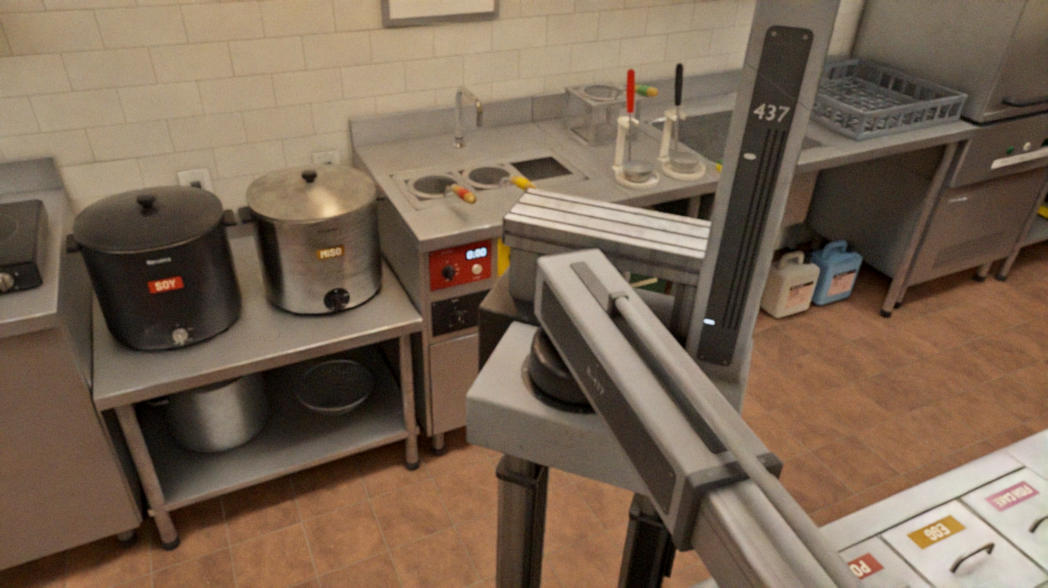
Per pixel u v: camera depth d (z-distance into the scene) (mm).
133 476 2025
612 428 808
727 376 1004
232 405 2080
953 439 2545
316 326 1962
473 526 2168
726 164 851
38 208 1806
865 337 3018
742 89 802
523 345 1062
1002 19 2534
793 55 766
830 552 563
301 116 2238
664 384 758
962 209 2962
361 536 2127
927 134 2595
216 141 2168
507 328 1123
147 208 1790
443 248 1938
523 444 980
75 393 1703
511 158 2314
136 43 1952
